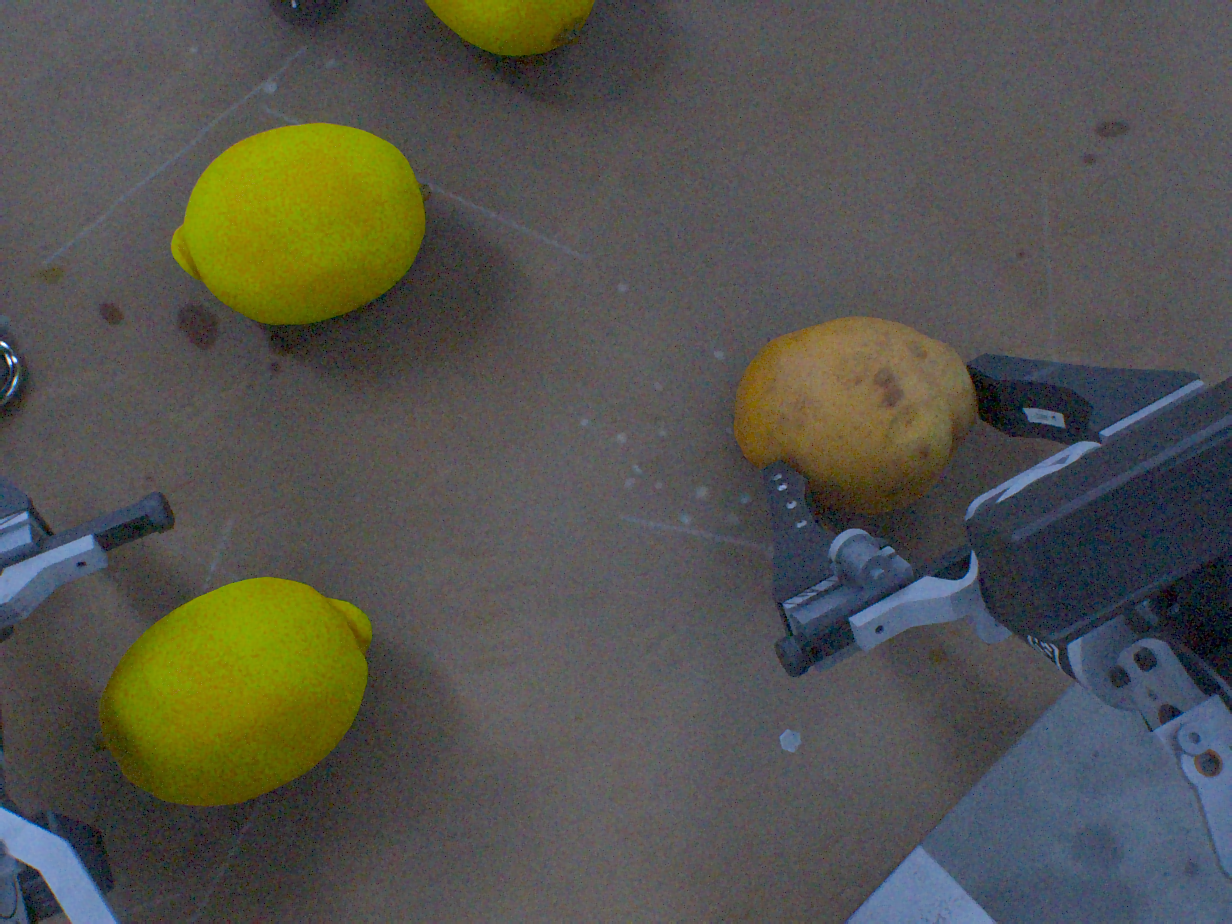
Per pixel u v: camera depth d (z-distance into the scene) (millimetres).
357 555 581
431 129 637
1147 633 391
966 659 574
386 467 592
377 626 573
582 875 547
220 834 548
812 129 641
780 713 567
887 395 529
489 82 645
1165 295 622
